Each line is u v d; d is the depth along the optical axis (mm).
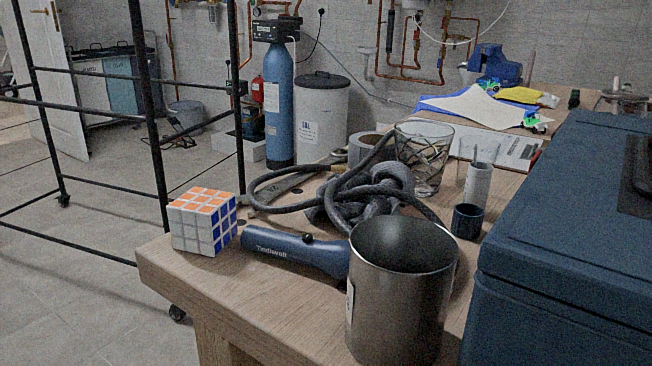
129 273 1836
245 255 480
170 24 3616
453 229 530
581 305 217
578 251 226
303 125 2537
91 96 3388
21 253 1945
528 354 244
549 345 234
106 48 3696
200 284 430
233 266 460
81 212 2317
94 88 3391
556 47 1994
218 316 418
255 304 405
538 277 225
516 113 1070
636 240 238
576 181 317
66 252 1965
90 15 3558
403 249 376
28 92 3152
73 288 1732
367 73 2648
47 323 1546
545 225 251
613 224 254
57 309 1617
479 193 556
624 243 235
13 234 2092
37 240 2049
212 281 435
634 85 1862
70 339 1479
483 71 1471
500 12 2087
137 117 1257
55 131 3079
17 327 1521
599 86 1943
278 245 456
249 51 3063
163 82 1763
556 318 225
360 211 539
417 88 2487
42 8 2573
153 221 2250
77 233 2119
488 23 2137
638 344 205
